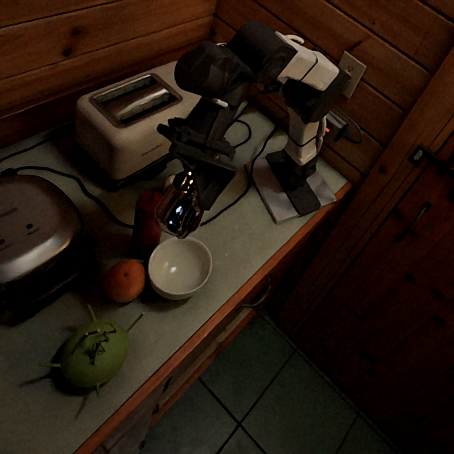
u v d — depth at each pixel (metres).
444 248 1.134
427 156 1.049
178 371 0.940
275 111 1.340
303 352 1.732
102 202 0.970
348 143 1.217
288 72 0.703
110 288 0.800
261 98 1.354
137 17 1.094
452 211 1.077
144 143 0.957
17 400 0.691
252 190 1.131
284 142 1.295
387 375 1.474
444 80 0.961
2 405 0.681
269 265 0.996
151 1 1.098
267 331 1.745
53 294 0.743
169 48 1.269
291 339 1.750
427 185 1.091
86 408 0.711
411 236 1.184
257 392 1.580
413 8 0.962
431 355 1.313
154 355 0.795
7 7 0.817
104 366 0.706
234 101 0.642
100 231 0.926
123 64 1.158
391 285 1.300
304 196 1.143
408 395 1.450
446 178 1.051
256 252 1.009
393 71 1.050
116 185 0.984
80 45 1.007
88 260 0.835
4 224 0.775
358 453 1.546
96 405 0.718
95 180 1.008
